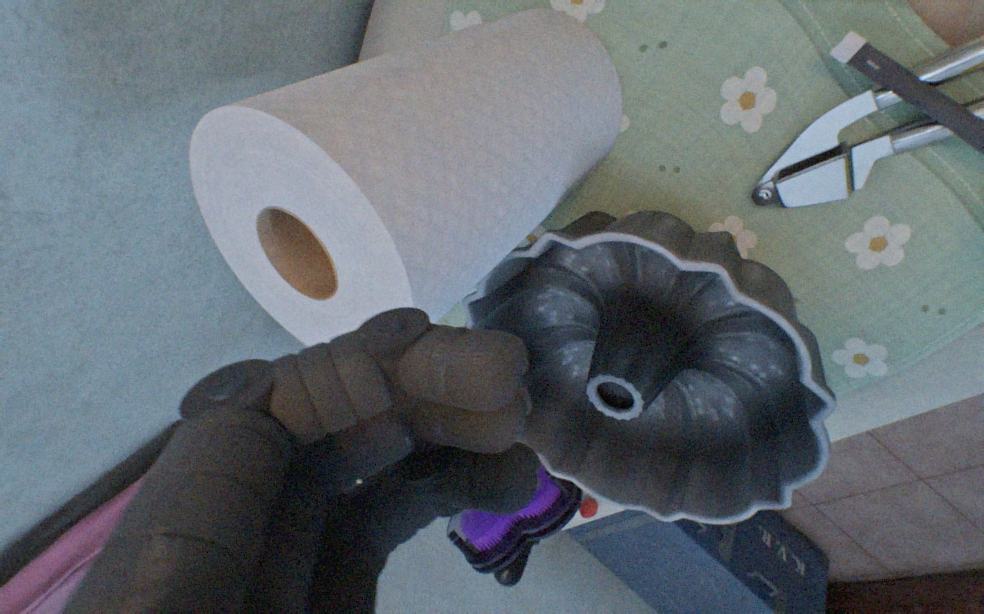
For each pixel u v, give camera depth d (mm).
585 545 1680
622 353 359
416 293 191
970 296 299
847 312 340
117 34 266
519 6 336
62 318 388
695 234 325
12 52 233
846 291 333
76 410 499
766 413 394
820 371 297
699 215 354
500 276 374
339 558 96
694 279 376
